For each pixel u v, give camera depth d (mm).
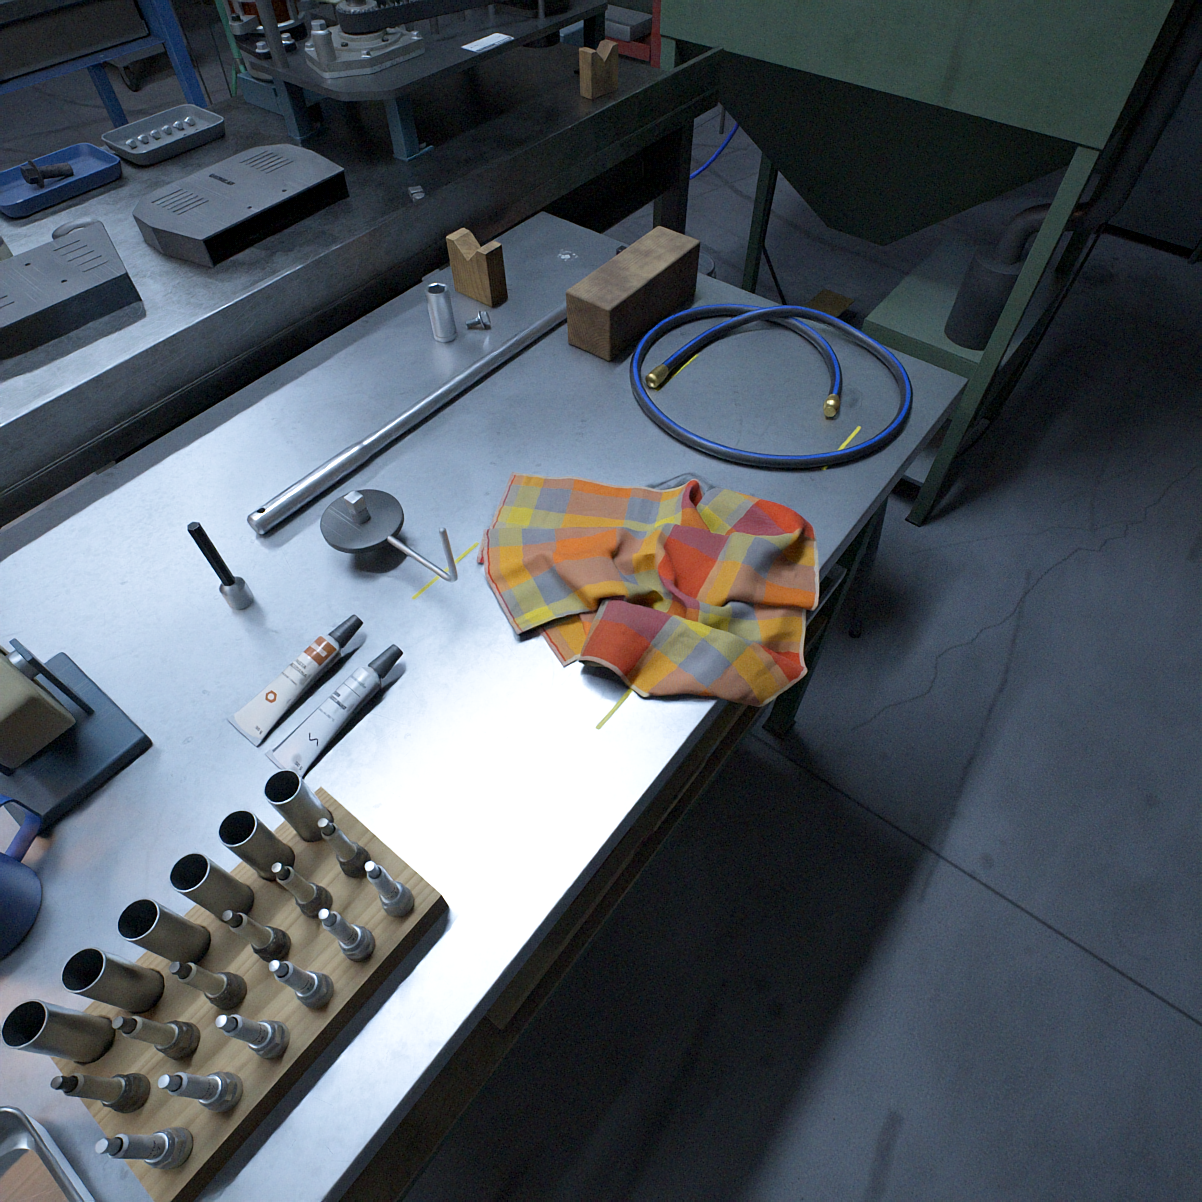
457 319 946
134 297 963
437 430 820
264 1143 441
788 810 1441
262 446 806
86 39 1979
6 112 3461
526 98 1344
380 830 554
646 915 1327
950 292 1702
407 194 1126
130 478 777
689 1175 1106
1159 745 1519
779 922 1319
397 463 789
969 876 1365
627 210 1450
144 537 728
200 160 1201
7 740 504
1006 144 1263
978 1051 1199
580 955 918
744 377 874
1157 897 1340
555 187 1170
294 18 1232
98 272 926
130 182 1157
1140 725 1546
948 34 1199
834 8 1273
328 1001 459
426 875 534
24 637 658
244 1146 440
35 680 565
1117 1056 1193
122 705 617
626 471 780
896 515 1902
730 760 1503
